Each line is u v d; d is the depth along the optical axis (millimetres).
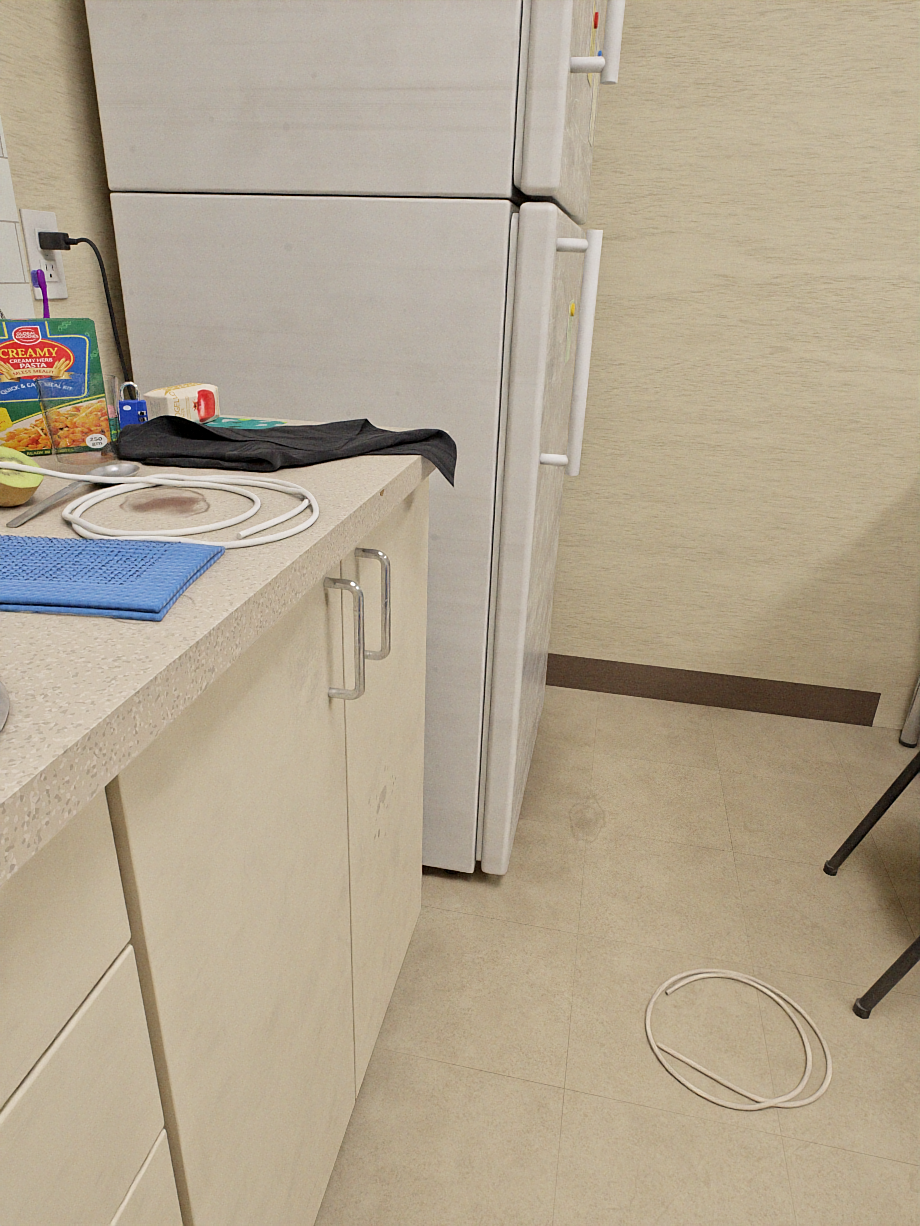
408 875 1201
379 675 903
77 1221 429
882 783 1899
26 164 1075
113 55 1081
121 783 417
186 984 516
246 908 600
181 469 779
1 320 759
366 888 956
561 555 2141
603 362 1926
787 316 1805
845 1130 1117
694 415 1930
